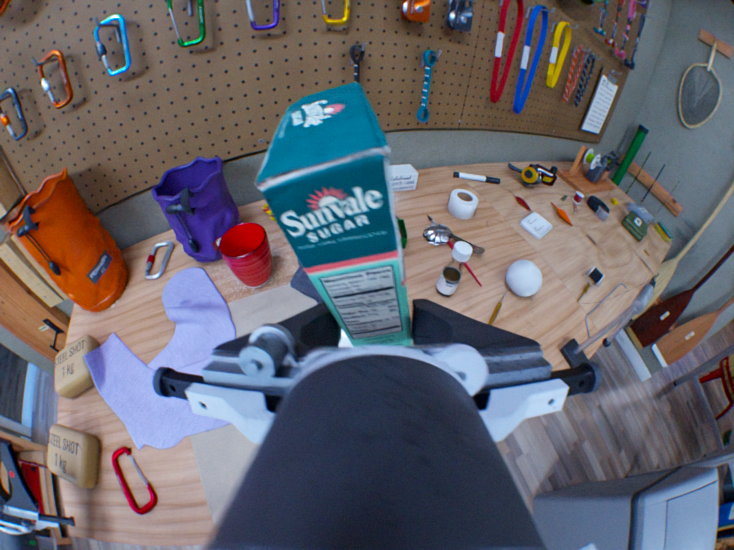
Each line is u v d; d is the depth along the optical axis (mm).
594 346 342
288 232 83
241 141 409
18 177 176
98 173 298
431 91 461
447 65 417
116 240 432
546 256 468
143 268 411
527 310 387
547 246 488
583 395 1094
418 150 608
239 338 104
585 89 505
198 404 75
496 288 412
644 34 327
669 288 863
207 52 259
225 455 245
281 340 84
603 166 657
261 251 340
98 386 251
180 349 317
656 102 587
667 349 852
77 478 142
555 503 641
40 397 801
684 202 657
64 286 259
